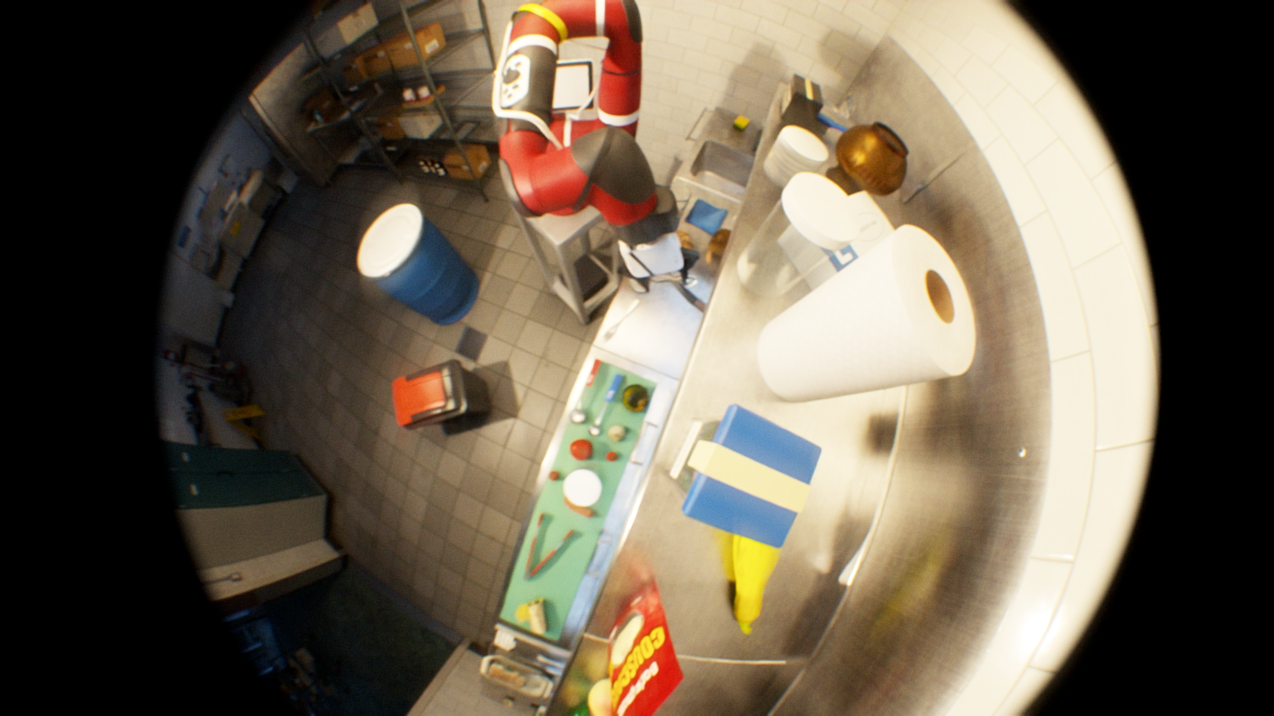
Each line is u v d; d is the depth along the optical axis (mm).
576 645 288
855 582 295
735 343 379
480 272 1838
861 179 389
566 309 1859
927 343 150
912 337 154
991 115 161
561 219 982
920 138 381
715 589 315
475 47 992
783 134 370
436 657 1206
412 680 1056
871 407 388
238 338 1254
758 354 377
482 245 1877
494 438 1655
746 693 278
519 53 273
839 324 220
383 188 1875
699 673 284
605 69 436
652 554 317
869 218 384
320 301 1603
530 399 1728
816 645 272
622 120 578
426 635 1249
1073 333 93
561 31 296
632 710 149
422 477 1532
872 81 598
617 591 303
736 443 203
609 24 306
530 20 255
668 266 528
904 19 305
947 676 82
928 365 155
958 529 188
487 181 1987
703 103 1257
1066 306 102
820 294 255
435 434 1602
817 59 764
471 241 1873
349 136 1636
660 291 974
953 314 162
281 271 1579
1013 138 132
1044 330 136
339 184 1825
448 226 1875
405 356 1661
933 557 202
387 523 1412
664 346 940
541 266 1484
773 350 336
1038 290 144
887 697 124
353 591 1184
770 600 318
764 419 209
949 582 162
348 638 993
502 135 317
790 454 206
